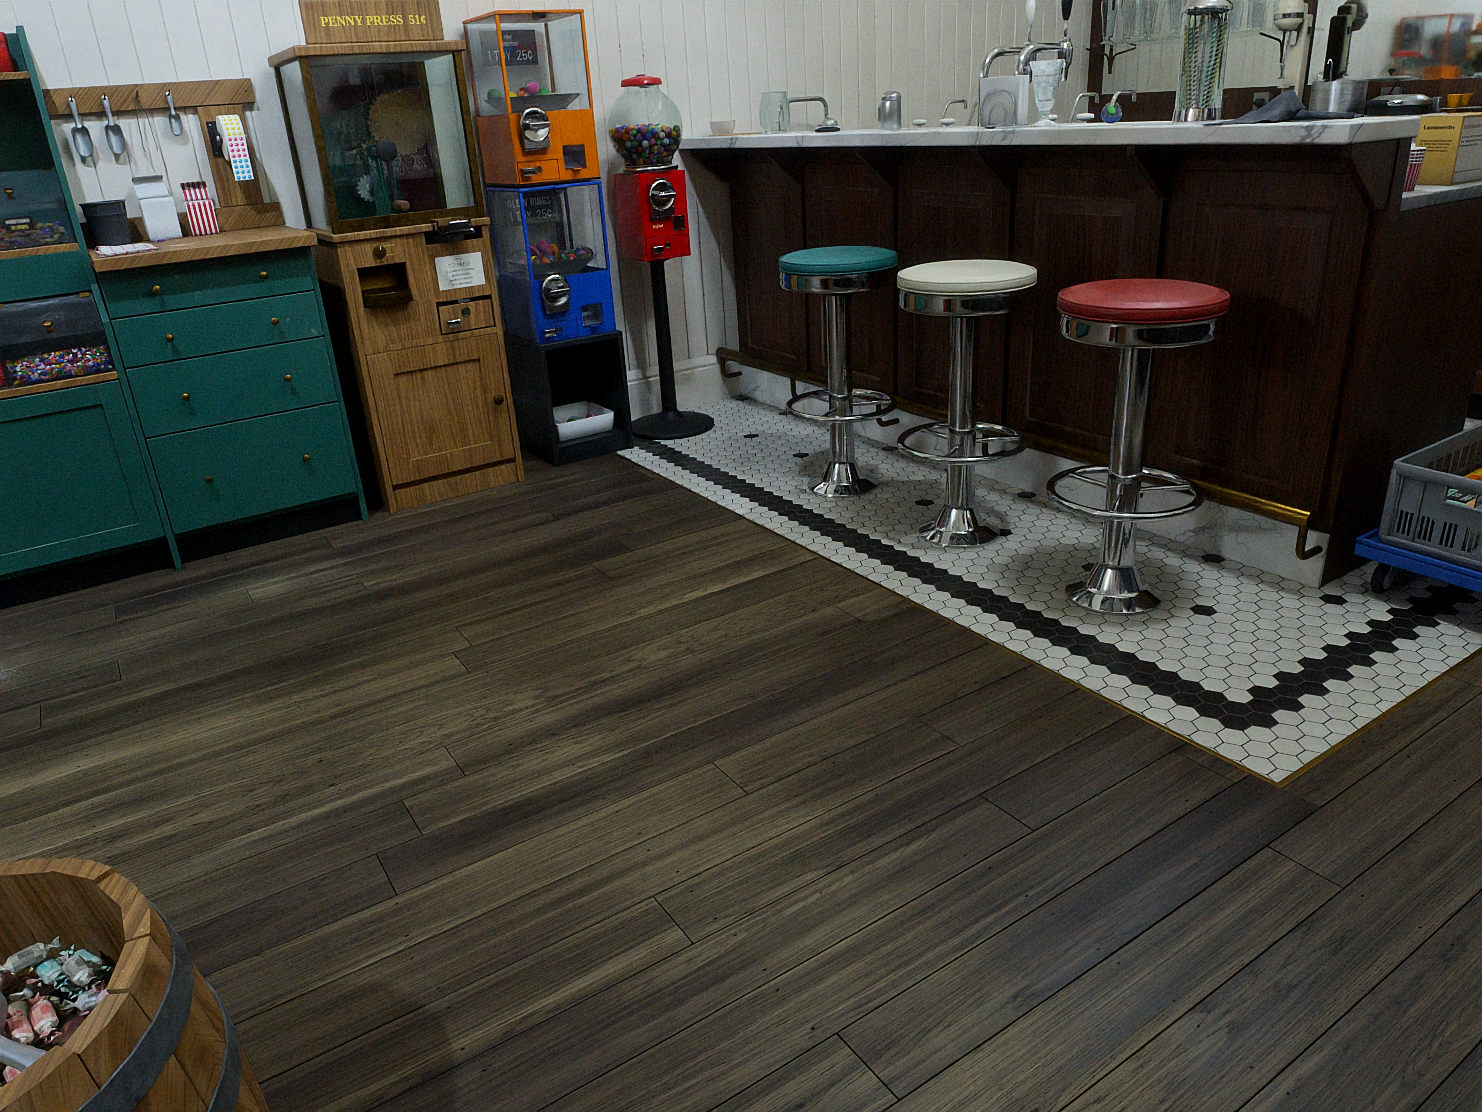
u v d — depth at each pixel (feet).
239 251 9.169
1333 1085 4.065
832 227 11.838
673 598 8.607
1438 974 4.531
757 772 6.281
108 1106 2.375
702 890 5.353
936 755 6.327
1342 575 8.225
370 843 5.865
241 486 9.935
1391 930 4.788
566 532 10.134
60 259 9.110
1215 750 6.190
